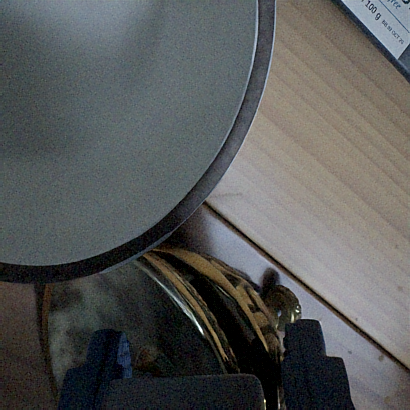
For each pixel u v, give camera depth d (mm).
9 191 253
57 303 287
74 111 263
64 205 246
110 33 258
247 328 242
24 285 295
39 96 261
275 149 294
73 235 228
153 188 232
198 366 248
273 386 244
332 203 305
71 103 263
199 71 244
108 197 243
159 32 258
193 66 248
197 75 245
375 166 303
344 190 304
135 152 254
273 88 287
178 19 255
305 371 215
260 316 252
